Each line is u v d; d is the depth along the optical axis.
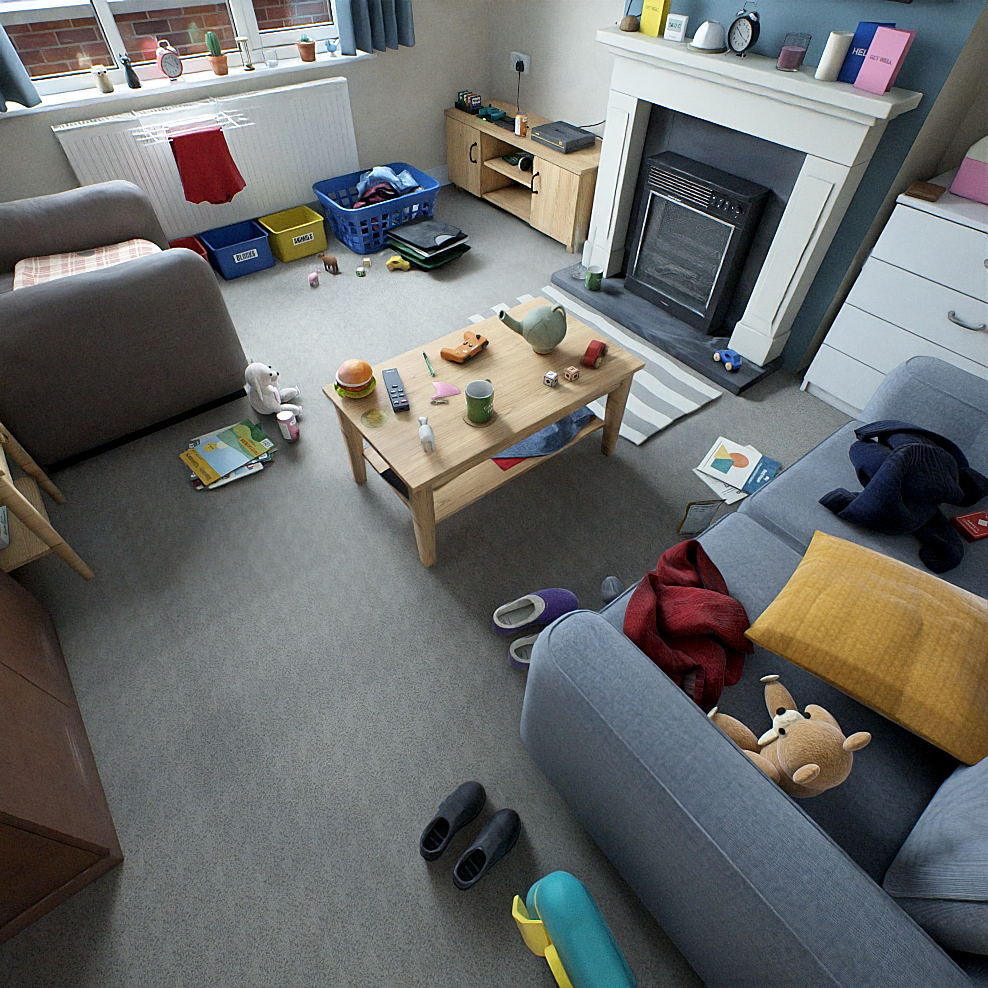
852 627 1.045
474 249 3.220
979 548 1.340
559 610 1.639
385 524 1.917
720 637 1.106
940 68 1.671
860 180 1.952
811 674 1.073
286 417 2.100
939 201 1.780
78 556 1.712
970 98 1.861
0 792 0.974
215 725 1.476
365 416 1.649
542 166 3.004
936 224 1.775
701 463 2.101
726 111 2.081
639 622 1.121
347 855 1.291
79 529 1.888
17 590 1.519
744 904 0.779
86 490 2.001
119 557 1.817
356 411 1.664
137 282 1.809
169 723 1.478
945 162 2.024
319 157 3.128
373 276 3.007
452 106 3.530
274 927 1.204
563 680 0.969
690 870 0.860
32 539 1.665
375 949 1.182
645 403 2.338
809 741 0.842
